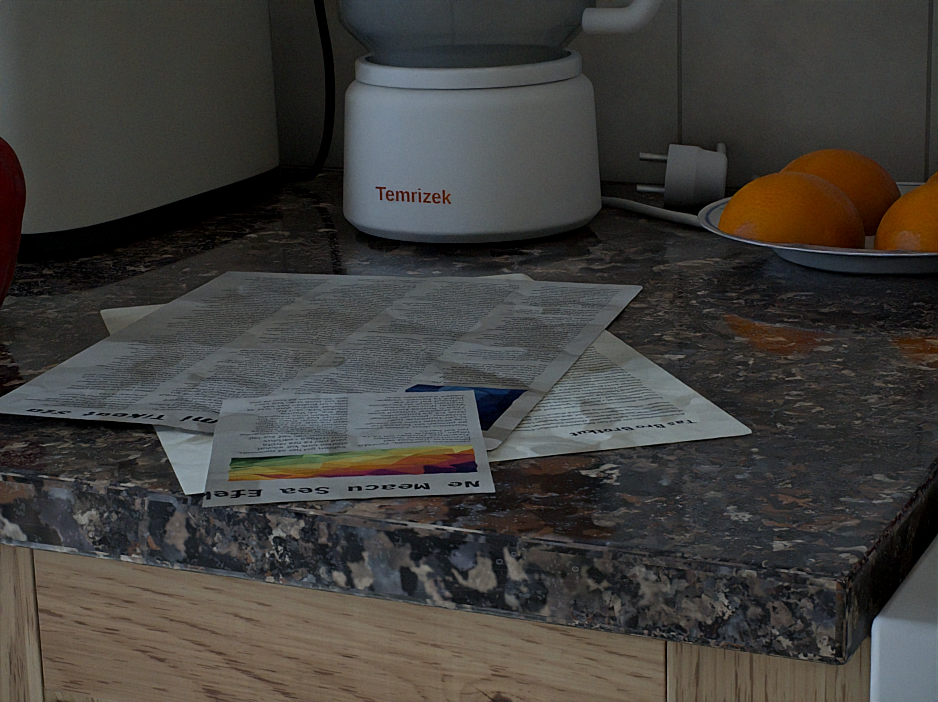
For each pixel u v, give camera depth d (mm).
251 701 785
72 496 751
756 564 647
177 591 788
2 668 833
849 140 1238
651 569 660
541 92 1111
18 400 850
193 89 1199
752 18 1246
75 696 822
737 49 1254
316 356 903
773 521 684
